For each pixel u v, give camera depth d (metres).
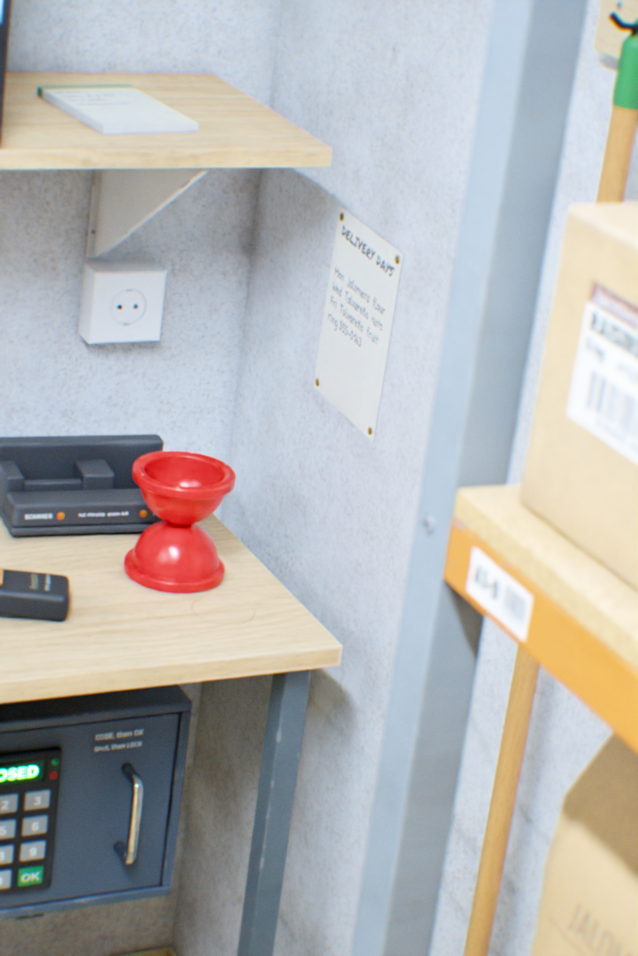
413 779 1.376
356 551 2.550
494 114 1.238
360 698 2.565
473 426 1.293
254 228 2.727
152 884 2.682
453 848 2.401
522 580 1.247
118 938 3.057
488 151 1.246
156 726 2.597
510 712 2.174
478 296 1.265
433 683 1.353
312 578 2.651
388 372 2.459
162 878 2.686
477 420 1.292
